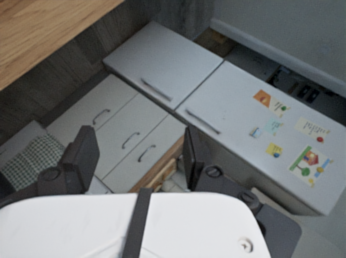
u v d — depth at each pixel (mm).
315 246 1270
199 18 2256
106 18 1386
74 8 273
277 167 1170
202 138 1410
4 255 65
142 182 1198
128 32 1612
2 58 246
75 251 66
